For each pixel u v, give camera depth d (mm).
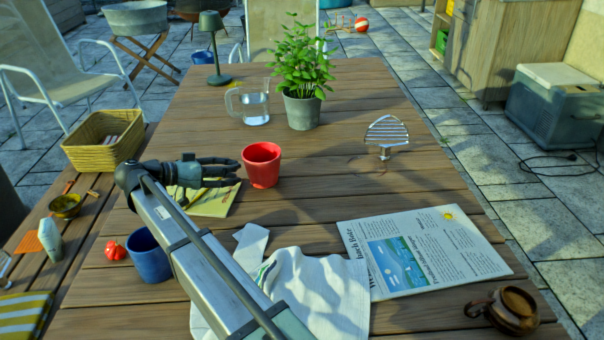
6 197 1883
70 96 2406
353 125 1338
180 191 1034
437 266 801
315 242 876
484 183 2258
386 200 995
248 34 2625
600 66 2475
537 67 2665
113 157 1606
